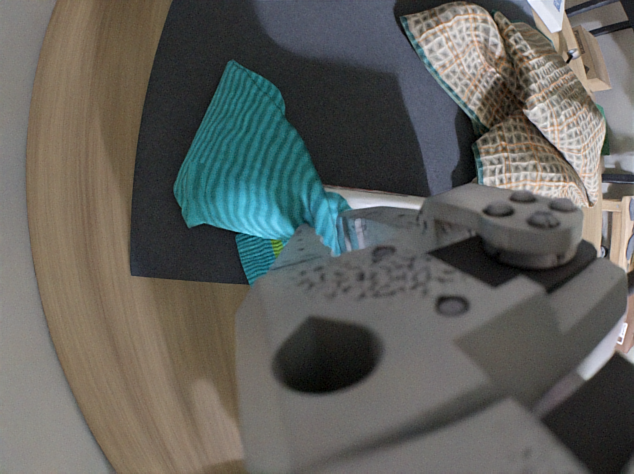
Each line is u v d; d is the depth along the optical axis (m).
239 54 0.163
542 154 0.182
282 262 0.079
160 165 0.162
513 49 0.158
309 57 0.173
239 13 0.159
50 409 0.132
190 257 0.172
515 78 0.173
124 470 0.179
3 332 0.107
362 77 0.181
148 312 0.174
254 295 0.051
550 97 0.156
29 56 0.121
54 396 0.144
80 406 0.166
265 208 0.117
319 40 0.172
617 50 0.746
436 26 0.167
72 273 0.159
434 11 0.166
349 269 0.050
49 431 0.120
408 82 0.189
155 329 0.176
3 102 0.106
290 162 0.109
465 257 0.053
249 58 0.165
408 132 0.193
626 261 0.832
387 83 0.186
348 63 0.178
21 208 0.143
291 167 0.108
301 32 0.169
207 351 0.185
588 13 0.821
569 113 0.159
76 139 0.149
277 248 0.179
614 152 1.008
